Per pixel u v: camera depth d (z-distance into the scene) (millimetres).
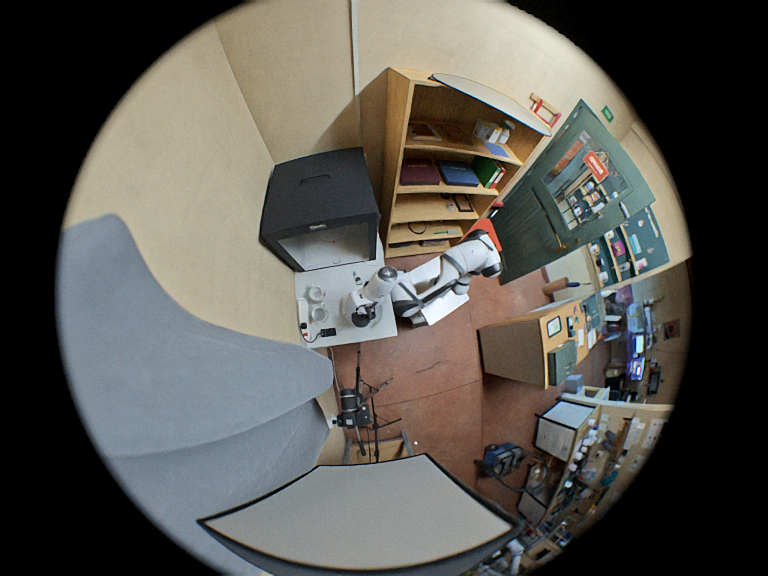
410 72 354
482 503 137
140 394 70
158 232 199
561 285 1561
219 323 419
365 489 321
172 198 223
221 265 457
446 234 1608
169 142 139
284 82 376
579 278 1337
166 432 80
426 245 1929
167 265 237
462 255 592
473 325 1830
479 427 1558
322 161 760
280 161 861
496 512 93
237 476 184
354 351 1763
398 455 1291
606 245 826
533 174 1016
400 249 1912
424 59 331
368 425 1589
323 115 635
